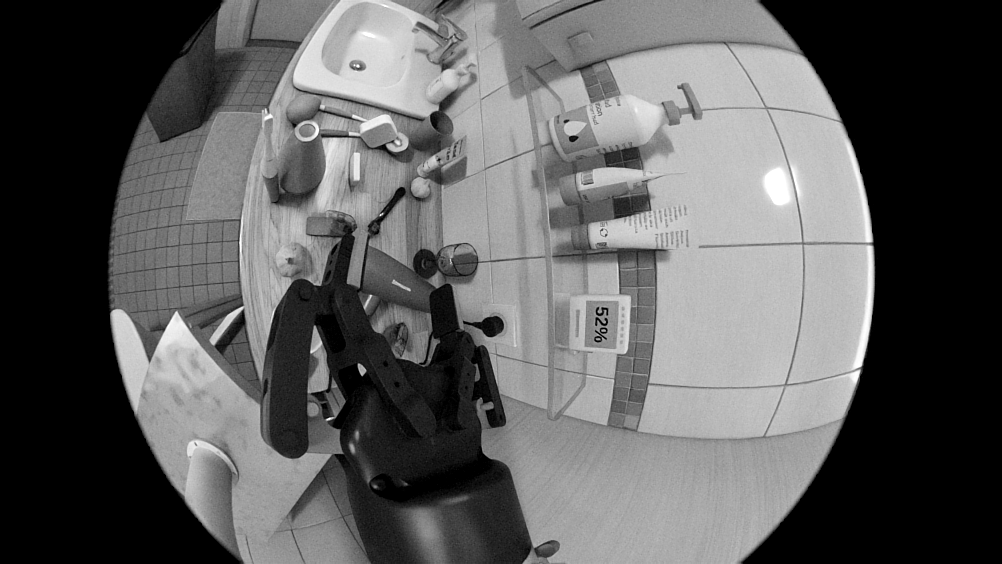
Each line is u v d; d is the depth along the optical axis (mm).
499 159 435
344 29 334
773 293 138
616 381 304
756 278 159
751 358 157
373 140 388
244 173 613
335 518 297
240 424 168
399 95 429
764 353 142
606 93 272
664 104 161
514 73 384
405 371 89
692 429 206
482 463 81
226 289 586
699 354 218
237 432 156
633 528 102
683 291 237
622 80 246
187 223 377
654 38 164
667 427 237
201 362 137
